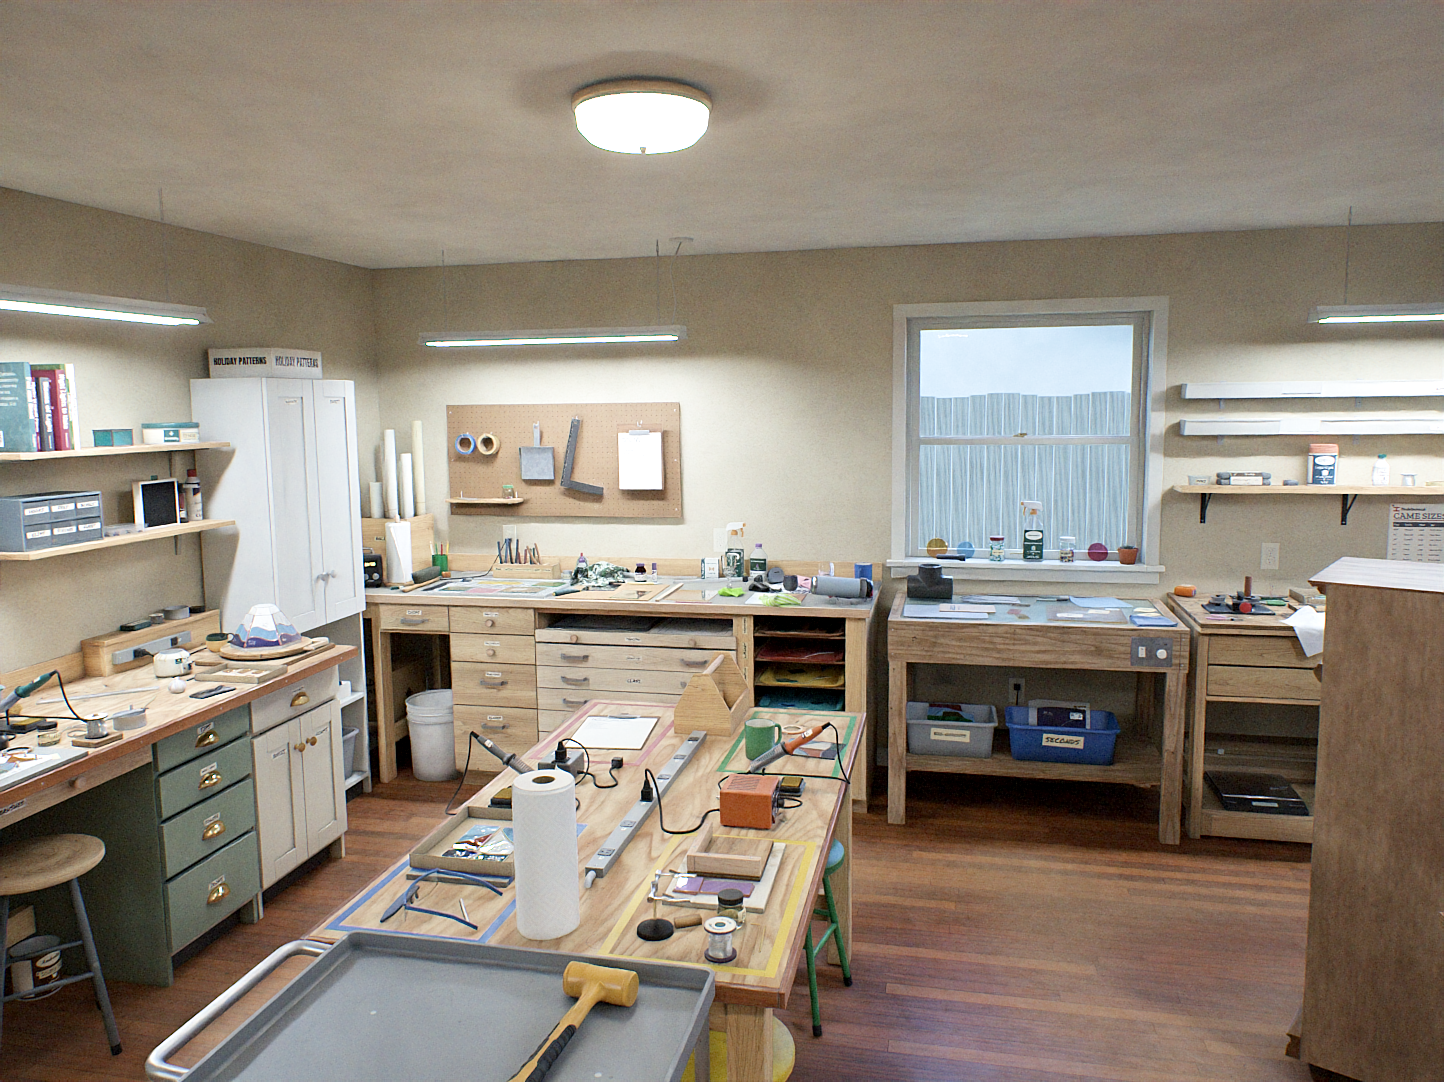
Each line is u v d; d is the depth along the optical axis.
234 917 3.576
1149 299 4.565
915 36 2.035
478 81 2.282
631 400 5.144
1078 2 1.870
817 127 2.702
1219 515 4.619
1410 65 2.253
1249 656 4.064
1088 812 4.468
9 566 3.332
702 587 4.853
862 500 4.955
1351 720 2.532
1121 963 3.273
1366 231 4.365
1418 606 2.422
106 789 3.170
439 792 4.795
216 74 2.212
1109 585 4.755
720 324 5.004
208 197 3.497
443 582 5.083
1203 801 4.246
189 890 3.256
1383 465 4.347
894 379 4.843
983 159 3.086
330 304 5.015
